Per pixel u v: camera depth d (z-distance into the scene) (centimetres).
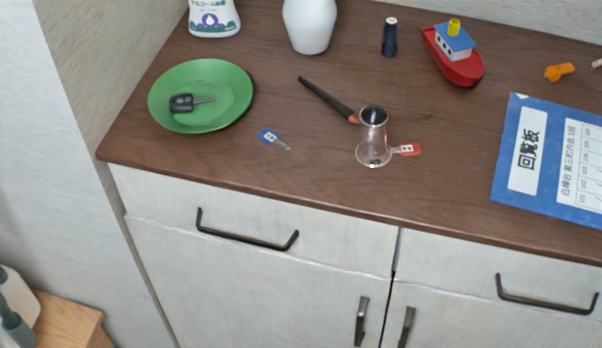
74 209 105.5
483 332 98.8
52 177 99.5
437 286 92.3
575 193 83.6
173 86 98.5
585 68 100.1
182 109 94.5
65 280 132.3
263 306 113.7
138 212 101.5
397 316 102.4
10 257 133.6
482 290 89.7
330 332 114.0
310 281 101.6
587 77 98.7
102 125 93.0
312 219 88.4
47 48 75.5
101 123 92.6
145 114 96.6
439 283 91.5
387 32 99.1
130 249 110.7
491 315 94.1
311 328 115.0
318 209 86.1
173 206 96.8
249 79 97.0
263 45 105.8
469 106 95.1
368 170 87.9
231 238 91.7
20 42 76.1
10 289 120.7
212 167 89.3
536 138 90.3
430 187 85.6
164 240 105.8
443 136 91.4
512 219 81.7
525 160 87.7
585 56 102.1
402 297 97.3
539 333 94.4
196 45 106.6
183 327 133.5
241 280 108.4
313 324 113.4
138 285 121.2
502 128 92.0
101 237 110.2
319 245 92.9
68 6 77.6
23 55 77.9
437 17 109.3
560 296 85.4
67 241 116.4
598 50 103.1
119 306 133.3
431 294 94.2
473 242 81.8
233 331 126.8
